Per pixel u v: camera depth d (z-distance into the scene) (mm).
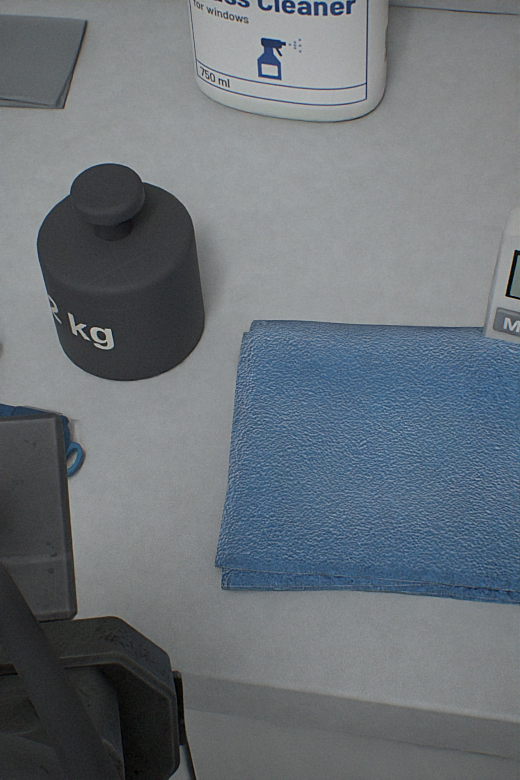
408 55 794
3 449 315
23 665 215
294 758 679
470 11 814
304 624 577
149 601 587
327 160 744
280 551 585
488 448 615
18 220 727
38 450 316
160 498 618
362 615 578
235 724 660
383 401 634
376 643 570
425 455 616
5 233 722
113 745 366
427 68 786
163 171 745
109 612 584
